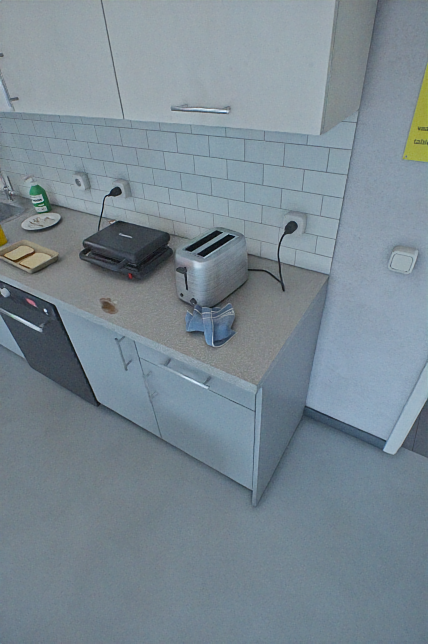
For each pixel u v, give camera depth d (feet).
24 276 4.811
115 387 5.376
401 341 4.455
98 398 6.100
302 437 6.019
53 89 3.670
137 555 4.793
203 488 5.450
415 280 3.911
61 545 4.931
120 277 4.656
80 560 4.778
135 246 4.460
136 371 4.647
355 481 5.399
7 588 4.561
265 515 5.101
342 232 4.044
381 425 5.513
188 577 4.569
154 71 2.962
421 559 4.566
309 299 4.082
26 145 6.138
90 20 2.994
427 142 3.118
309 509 5.129
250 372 3.294
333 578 4.471
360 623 4.112
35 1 3.166
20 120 5.839
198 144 4.342
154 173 4.979
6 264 5.093
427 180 3.298
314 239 4.255
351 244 4.069
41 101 3.863
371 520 4.966
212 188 4.609
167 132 4.476
